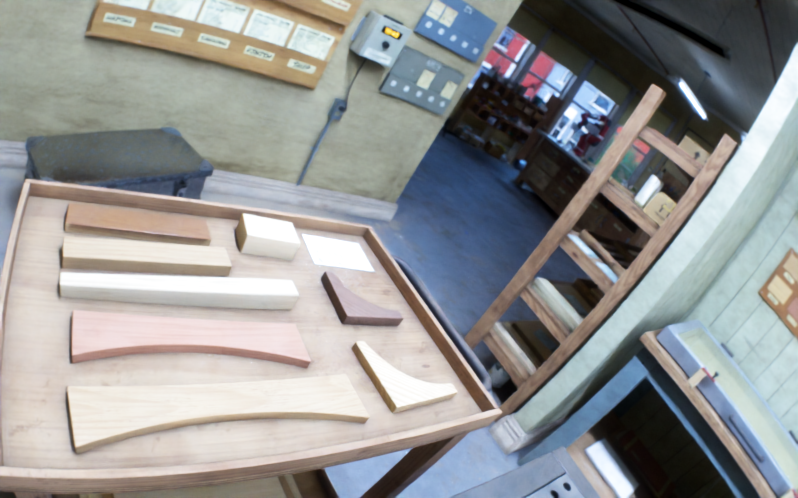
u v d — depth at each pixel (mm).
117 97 1739
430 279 2841
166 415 478
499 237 4152
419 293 1073
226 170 2344
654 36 5360
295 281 854
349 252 1034
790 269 1592
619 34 6725
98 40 1497
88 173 1384
